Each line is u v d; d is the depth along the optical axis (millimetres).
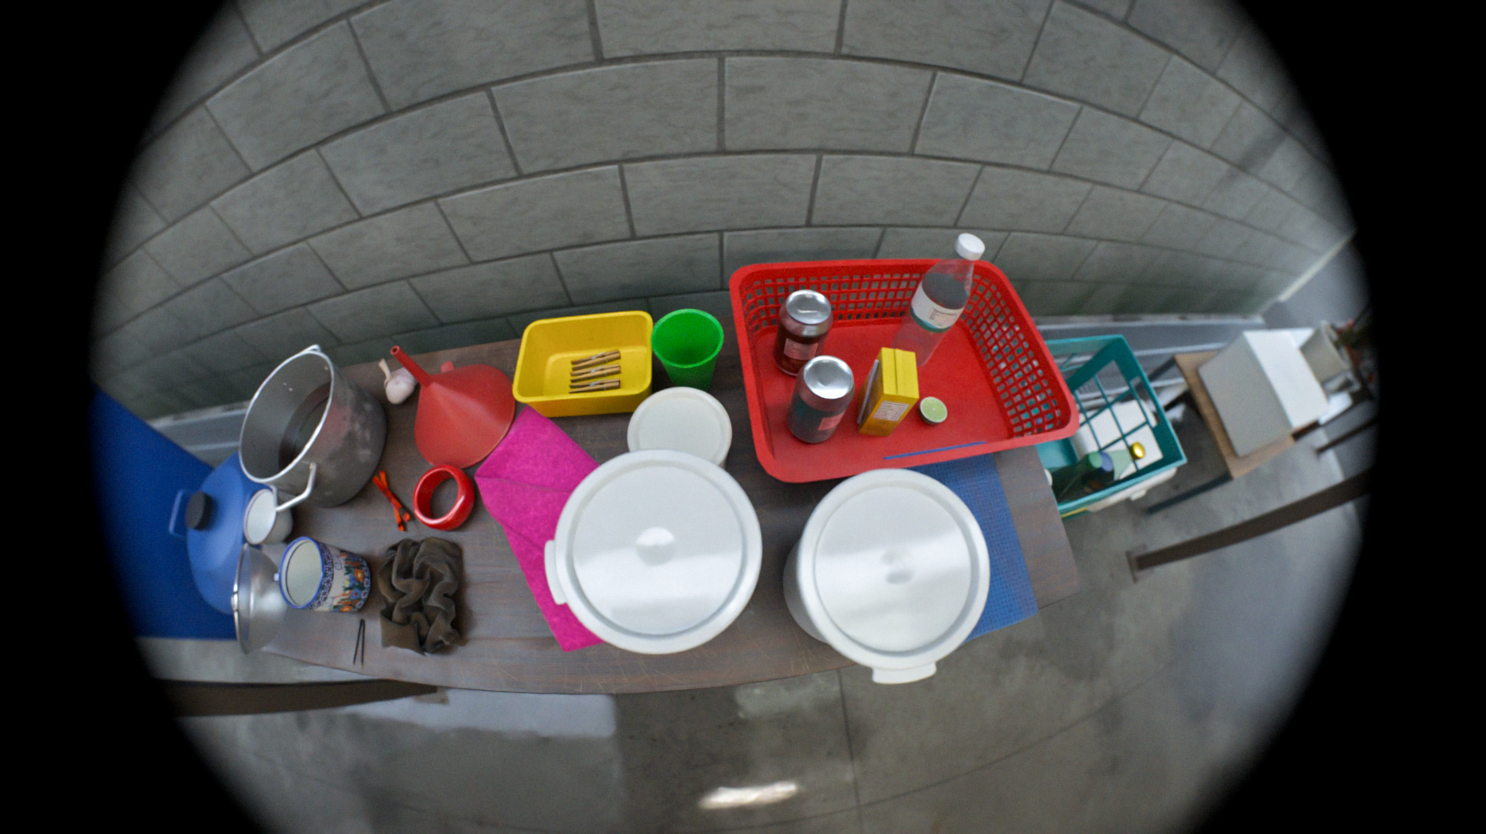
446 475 490
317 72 460
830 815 748
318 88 487
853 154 868
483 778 753
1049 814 676
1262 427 714
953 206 1015
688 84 693
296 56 414
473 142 707
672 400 465
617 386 561
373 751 735
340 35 424
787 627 428
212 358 994
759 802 771
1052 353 717
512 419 540
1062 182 930
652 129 768
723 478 333
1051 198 984
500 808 717
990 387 574
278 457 444
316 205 700
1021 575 444
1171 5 429
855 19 592
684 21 582
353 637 385
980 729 835
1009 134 808
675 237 1038
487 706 855
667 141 798
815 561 310
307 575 373
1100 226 1076
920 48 638
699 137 800
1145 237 1114
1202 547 773
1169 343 1520
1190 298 1477
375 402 527
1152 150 792
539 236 960
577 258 1047
